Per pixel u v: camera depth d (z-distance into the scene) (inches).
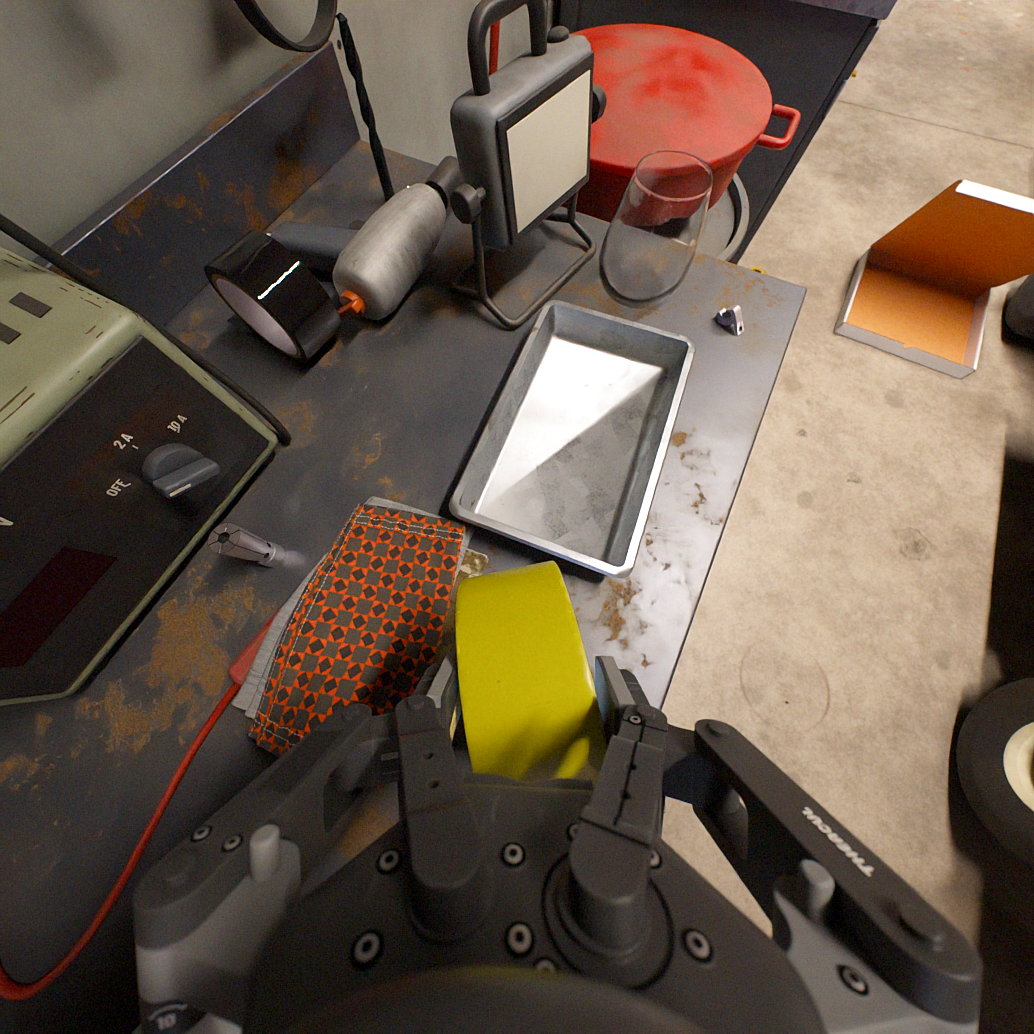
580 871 2.40
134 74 12.85
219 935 2.56
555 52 11.11
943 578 46.91
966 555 47.83
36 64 11.11
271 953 2.28
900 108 79.80
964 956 2.21
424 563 11.83
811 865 2.74
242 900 2.77
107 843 10.08
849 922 2.54
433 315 16.12
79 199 12.98
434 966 2.19
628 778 3.28
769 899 3.21
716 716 42.12
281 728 9.86
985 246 53.61
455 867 2.43
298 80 16.52
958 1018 2.12
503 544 12.71
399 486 13.47
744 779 3.53
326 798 4.23
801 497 50.72
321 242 15.42
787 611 45.81
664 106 21.23
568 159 13.01
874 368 57.61
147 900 2.50
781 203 70.31
